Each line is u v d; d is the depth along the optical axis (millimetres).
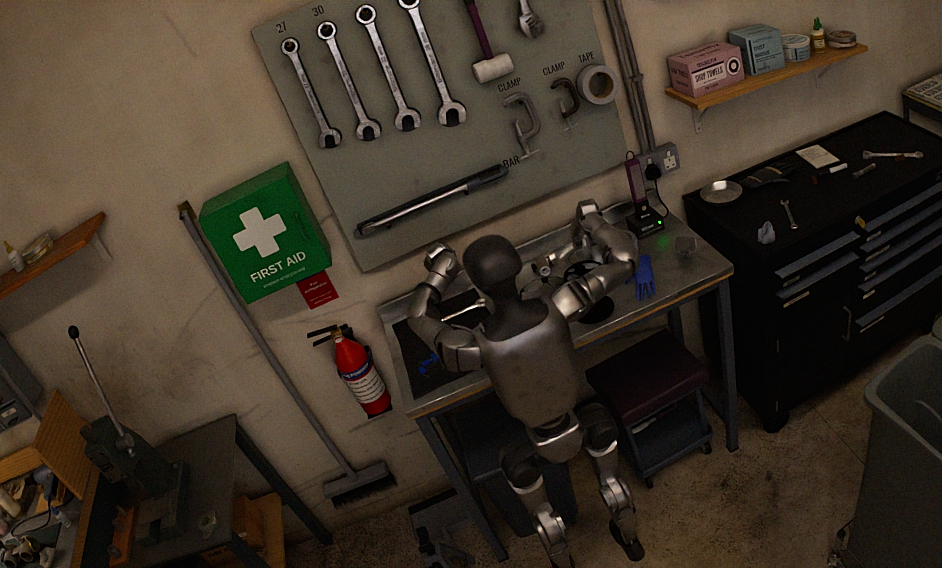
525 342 1352
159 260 1745
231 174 1682
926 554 1112
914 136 1882
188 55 1480
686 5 1748
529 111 1742
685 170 2050
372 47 1579
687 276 1721
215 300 1860
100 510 1784
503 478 1964
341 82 1606
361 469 2359
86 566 1560
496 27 1631
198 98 1548
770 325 1803
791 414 2205
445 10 1574
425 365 1785
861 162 1866
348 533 2465
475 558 2195
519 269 1268
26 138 1434
